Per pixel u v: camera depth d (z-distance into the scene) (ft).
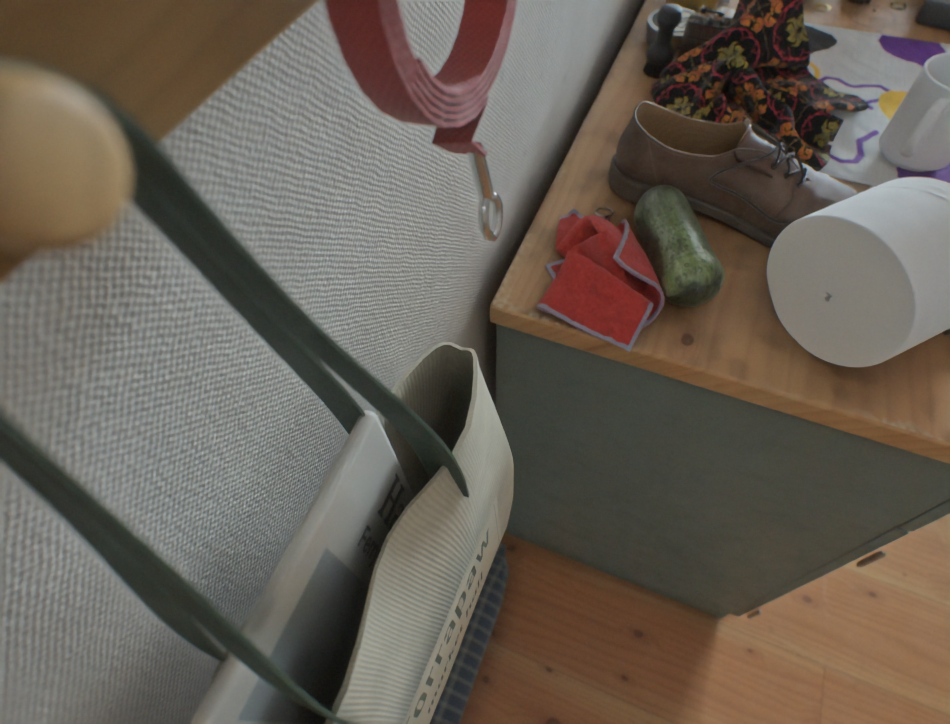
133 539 0.400
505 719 3.280
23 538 0.591
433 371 1.184
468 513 1.154
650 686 3.343
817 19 2.722
